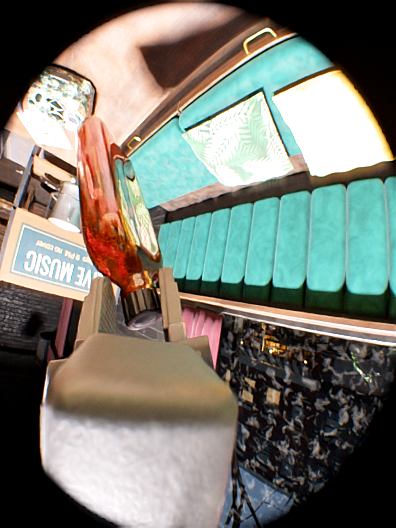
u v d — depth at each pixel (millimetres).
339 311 691
